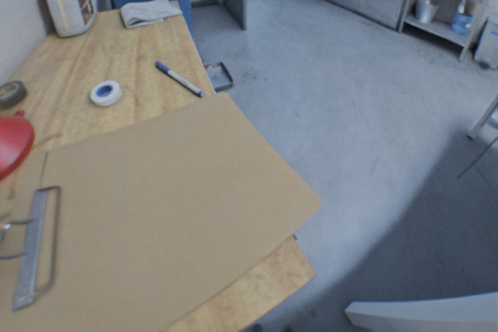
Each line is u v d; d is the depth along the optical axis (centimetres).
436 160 75.7
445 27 192.2
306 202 15.8
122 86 31.9
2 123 15.1
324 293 35.1
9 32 30.1
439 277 30.6
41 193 12.0
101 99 26.6
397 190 66.9
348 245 49.3
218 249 11.5
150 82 33.9
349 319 26.7
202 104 29.8
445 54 173.1
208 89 33.5
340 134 105.6
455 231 42.3
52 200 12.0
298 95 141.0
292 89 147.4
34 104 23.4
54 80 29.9
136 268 9.0
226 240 12.3
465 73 139.3
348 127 109.8
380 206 61.8
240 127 25.9
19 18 34.4
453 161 71.8
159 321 6.0
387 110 118.2
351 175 79.7
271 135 108.5
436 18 216.2
